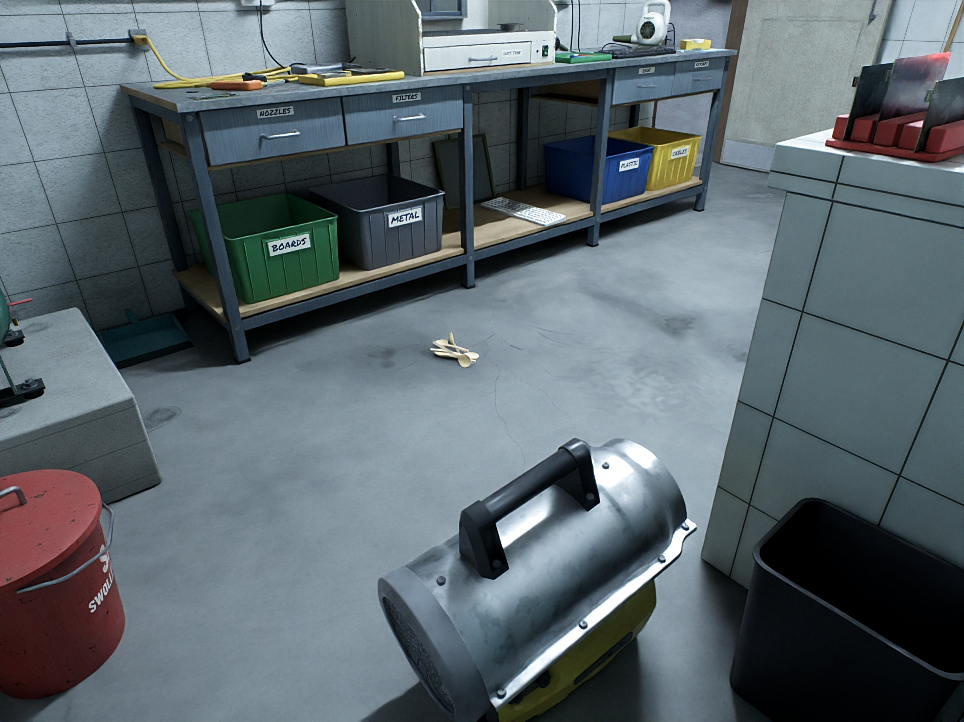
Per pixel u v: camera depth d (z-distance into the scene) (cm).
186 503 148.7
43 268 209.2
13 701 106.9
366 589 126.5
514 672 86.8
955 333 82.8
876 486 97.8
